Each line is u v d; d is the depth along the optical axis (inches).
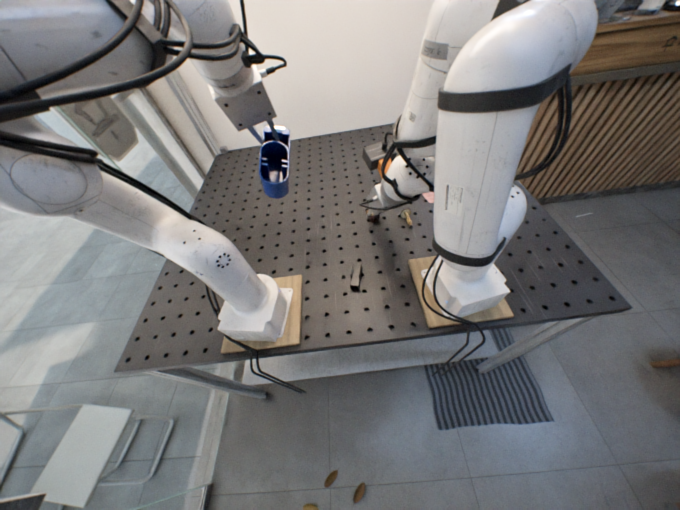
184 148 44.37
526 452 38.42
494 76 6.59
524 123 7.09
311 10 31.04
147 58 8.65
